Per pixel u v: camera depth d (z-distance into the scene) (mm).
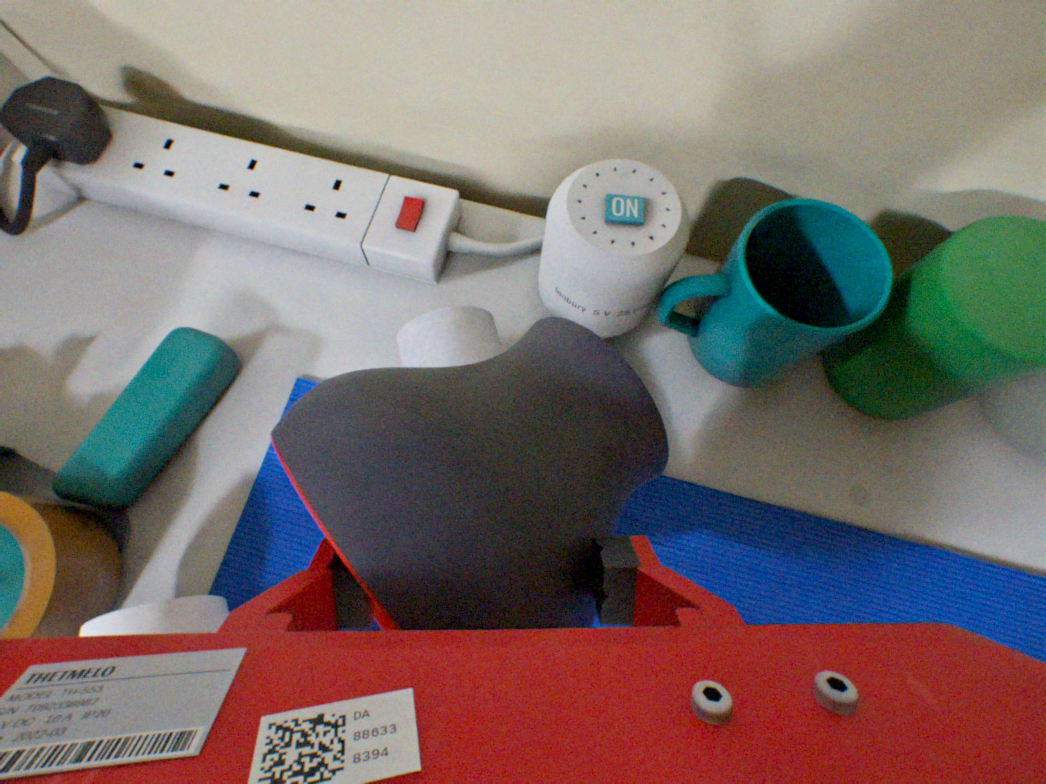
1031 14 237
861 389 345
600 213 284
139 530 332
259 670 93
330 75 368
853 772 78
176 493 339
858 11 250
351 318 377
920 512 344
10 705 86
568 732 83
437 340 304
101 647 98
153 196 372
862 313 295
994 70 259
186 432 338
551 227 293
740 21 266
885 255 289
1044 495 349
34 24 402
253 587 319
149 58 400
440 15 305
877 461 353
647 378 368
